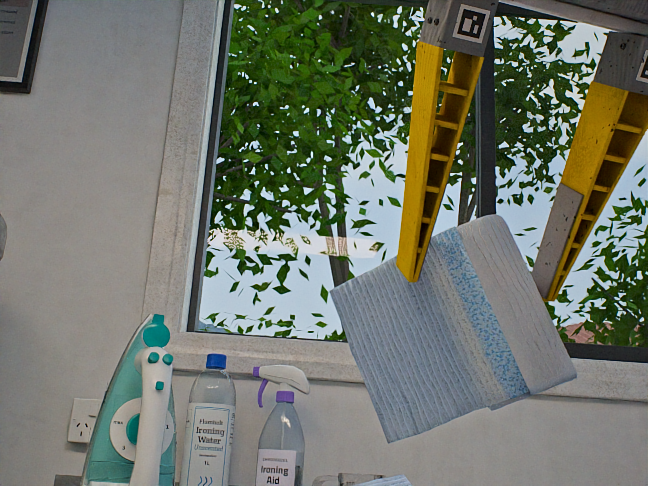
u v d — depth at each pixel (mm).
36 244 1410
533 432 1349
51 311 1373
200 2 1566
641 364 1395
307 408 1343
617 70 319
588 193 327
